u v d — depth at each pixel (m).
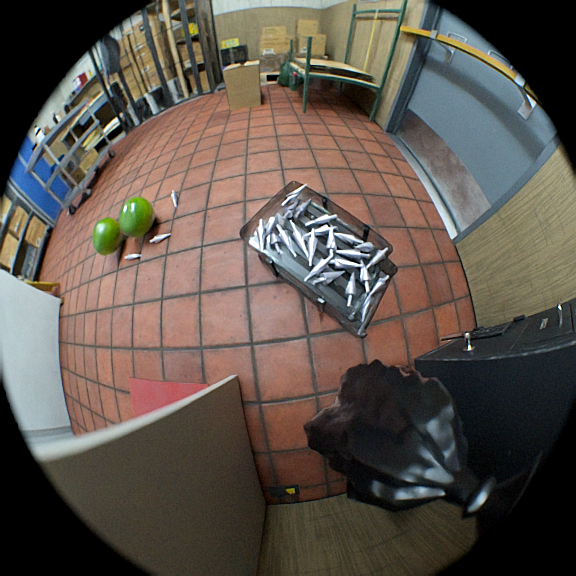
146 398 0.388
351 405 0.309
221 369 0.445
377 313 0.501
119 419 0.345
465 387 0.237
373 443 0.184
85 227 0.596
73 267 0.513
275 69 1.006
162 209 0.596
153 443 0.096
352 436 0.214
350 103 0.999
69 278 0.490
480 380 0.196
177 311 0.483
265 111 0.859
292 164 0.667
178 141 0.772
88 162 0.552
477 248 0.460
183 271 0.520
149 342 0.449
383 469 0.136
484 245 0.417
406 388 0.226
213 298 0.499
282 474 0.357
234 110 0.884
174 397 0.403
